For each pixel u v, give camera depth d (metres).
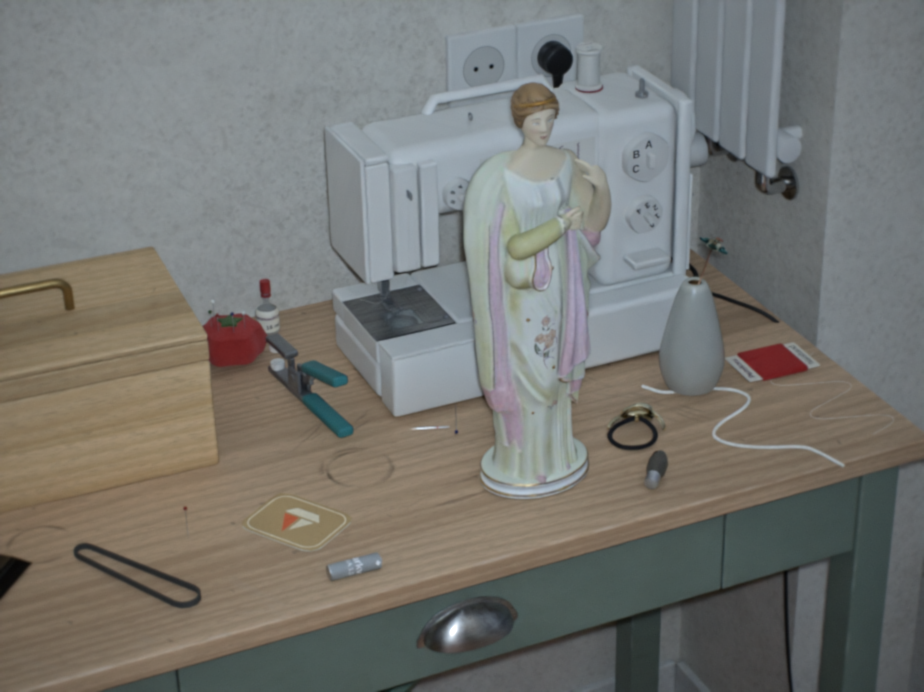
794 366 2.046
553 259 1.757
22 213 2.018
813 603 2.384
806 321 2.204
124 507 1.849
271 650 1.735
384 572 1.748
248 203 2.123
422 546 1.783
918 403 2.306
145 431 1.864
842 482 1.944
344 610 1.716
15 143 1.981
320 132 2.121
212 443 1.899
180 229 2.102
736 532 1.913
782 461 1.897
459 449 1.928
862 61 2.043
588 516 1.820
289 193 2.138
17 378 1.788
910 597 2.454
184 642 1.664
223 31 2.021
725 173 2.302
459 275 2.093
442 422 1.974
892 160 2.121
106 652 1.654
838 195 2.111
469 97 1.988
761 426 1.955
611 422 1.953
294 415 1.992
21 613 1.705
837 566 2.030
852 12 2.009
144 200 2.069
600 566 1.857
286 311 2.193
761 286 2.282
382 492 1.863
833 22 2.023
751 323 2.146
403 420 1.979
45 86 1.968
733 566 1.932
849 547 1.990
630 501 1.841
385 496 1.857
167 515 1.836
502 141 1.934
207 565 1.763
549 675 2.631
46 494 1.853
